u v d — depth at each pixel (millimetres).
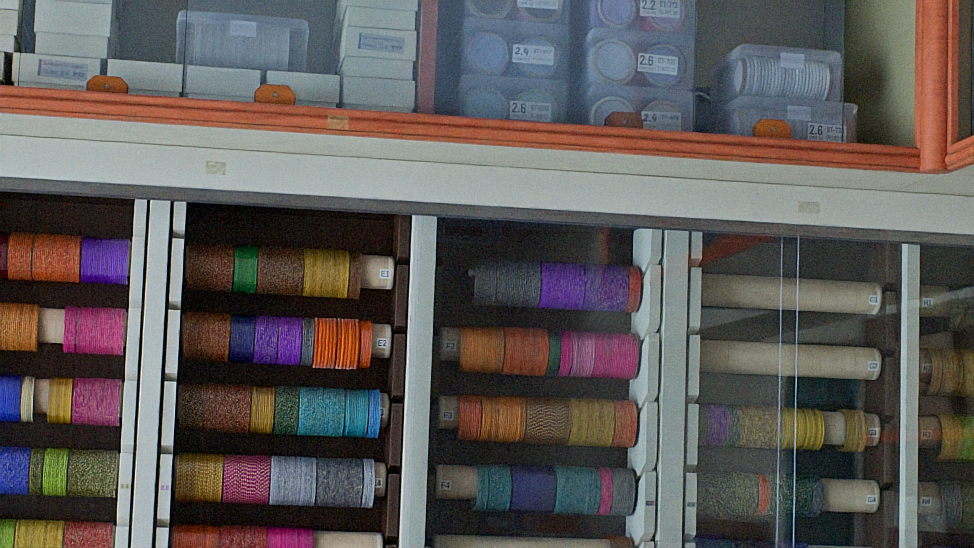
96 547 2437
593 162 2458
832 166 2426
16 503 2541
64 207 2593
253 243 2634
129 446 2434
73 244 2477
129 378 2456
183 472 2466
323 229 2654
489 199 2503
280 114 2302
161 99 2277
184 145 2436
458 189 2496
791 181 2557
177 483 2464
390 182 2481
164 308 2449
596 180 2532
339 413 2510
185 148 2438
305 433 2520
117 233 2602
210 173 2440
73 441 2563
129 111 2266
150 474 2424
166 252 2457
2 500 2538
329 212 2600
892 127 2582
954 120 2426
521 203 2510
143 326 2460
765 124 2431
